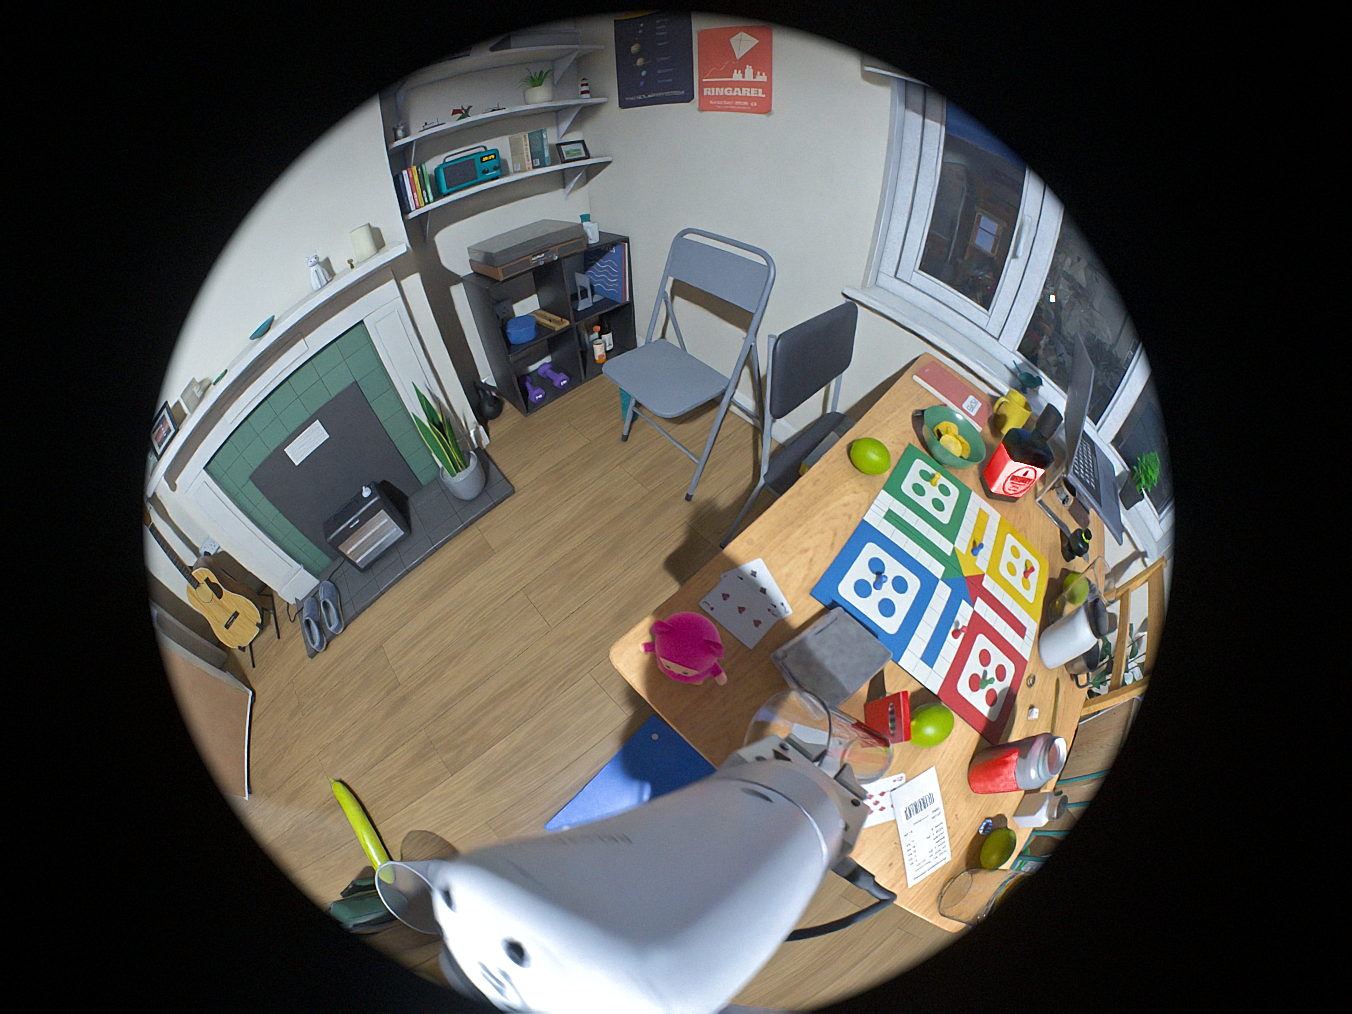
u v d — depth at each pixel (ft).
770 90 1.809
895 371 3.369
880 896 0.309
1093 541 1.623
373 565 4.386
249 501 2.826
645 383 3.962
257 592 4.167
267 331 1.904
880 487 1.916
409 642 3.926
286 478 3.191
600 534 4.692
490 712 3.537
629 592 4.283
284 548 3.579
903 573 1.626
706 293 4.665
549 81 2.515
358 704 3.428
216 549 3.097
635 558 4.508
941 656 1.386
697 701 1.391
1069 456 1.426
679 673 1.178
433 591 4.299
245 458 2.552
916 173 1.888
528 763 3.258
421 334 3.725
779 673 1.434
